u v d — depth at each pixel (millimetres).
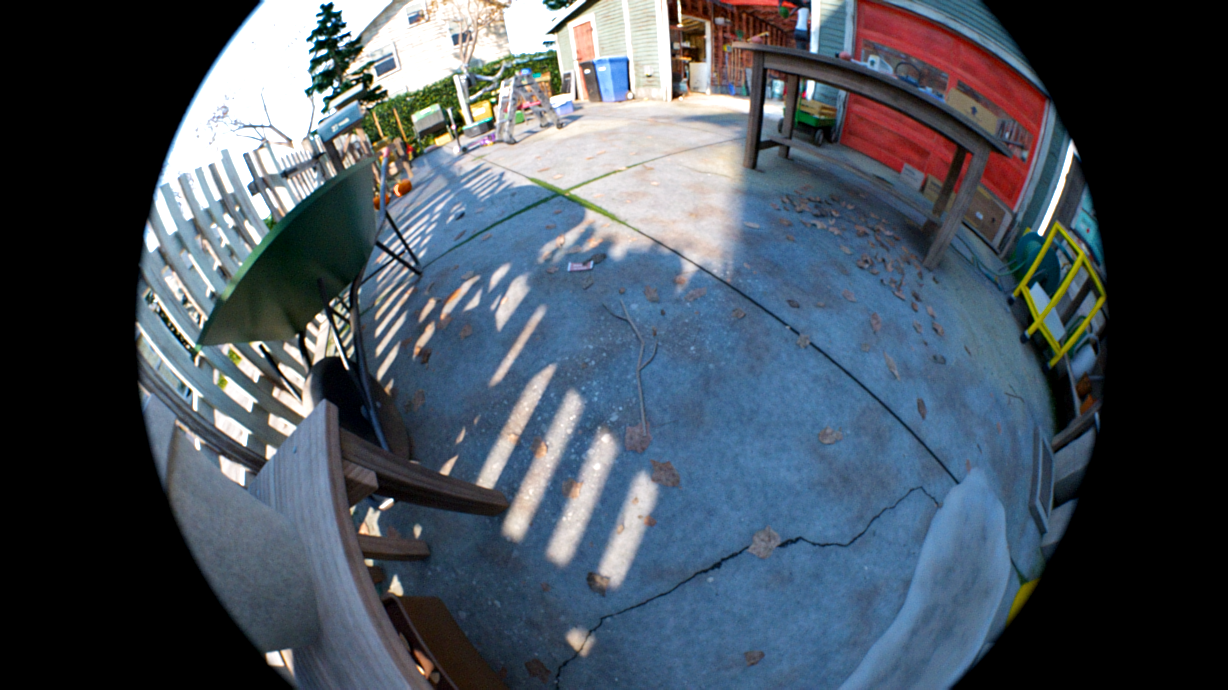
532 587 368
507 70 4383
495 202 1401
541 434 579
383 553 269
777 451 500
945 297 689
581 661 260
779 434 522
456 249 1123
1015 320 492
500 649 263
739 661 227
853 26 971
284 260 228
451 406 633
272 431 323
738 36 3994
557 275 908
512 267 968
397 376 704
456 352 744
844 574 293
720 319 733
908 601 167
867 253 860
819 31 1330
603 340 725
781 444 508
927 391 487
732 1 2478
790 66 798
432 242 1222
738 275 836
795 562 345
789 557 356
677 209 1122
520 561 403
